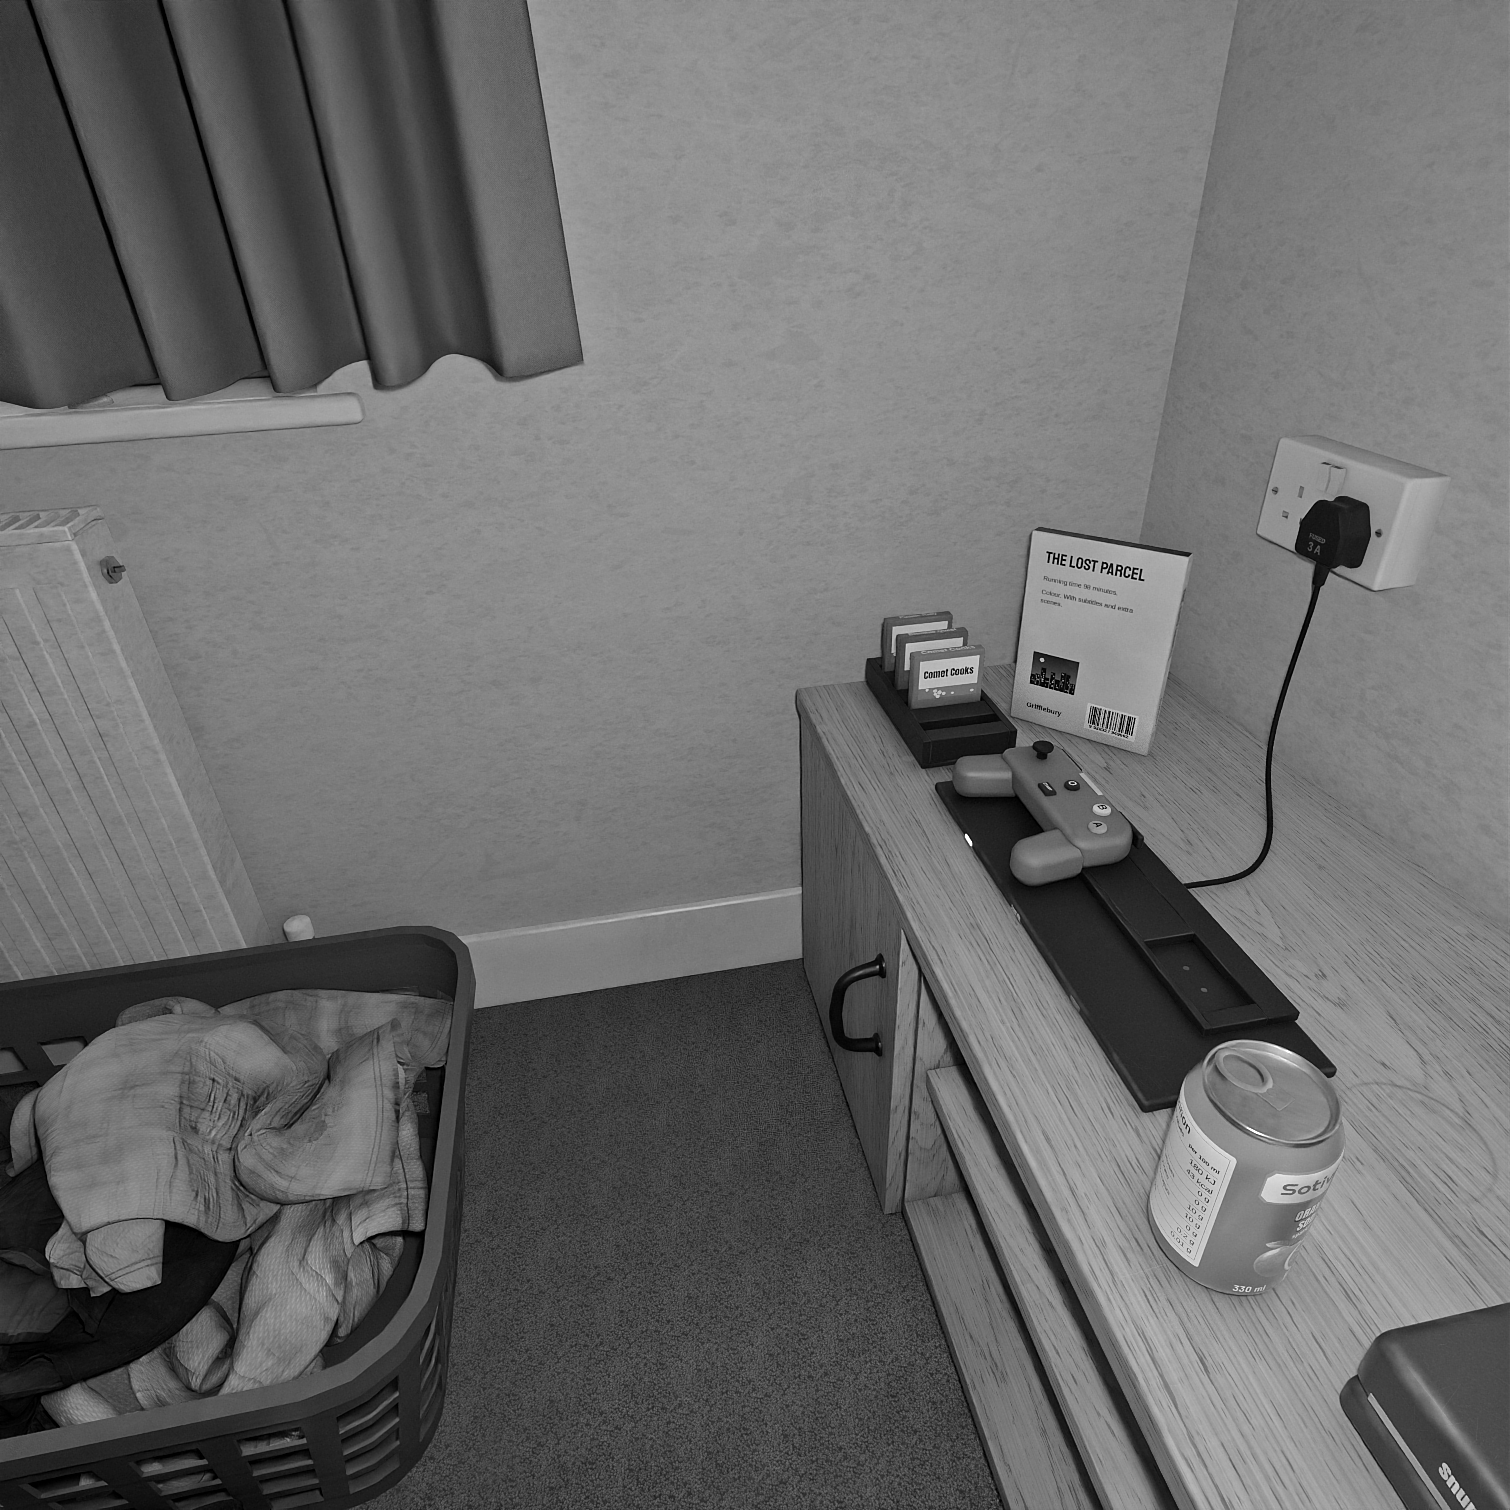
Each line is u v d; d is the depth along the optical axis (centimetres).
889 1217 97.1
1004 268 90.3
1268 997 57.9
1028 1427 73.5
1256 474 87.5
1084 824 69.5
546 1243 96.1
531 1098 111.7
